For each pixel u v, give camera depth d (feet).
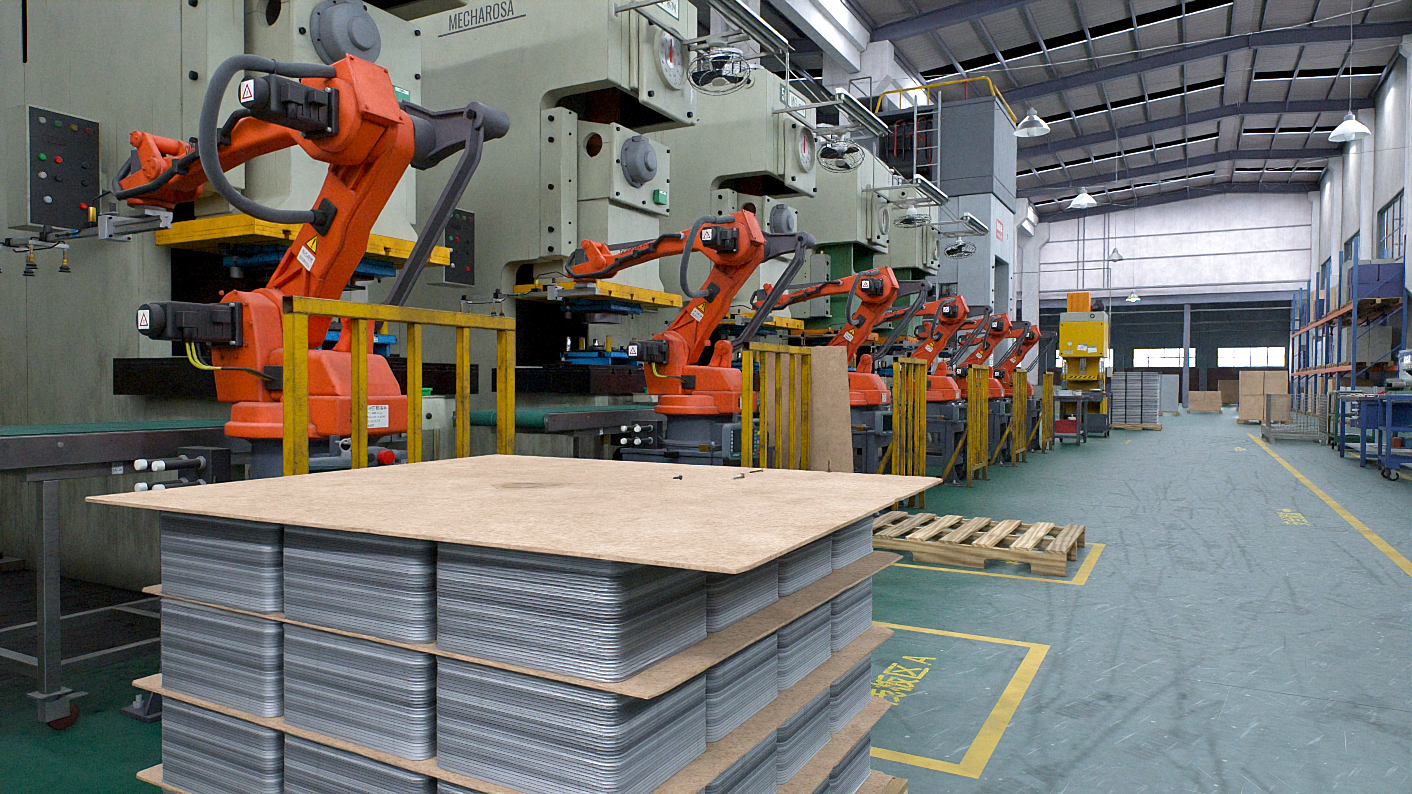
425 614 3.978
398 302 8.860
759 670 4.600
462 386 8.329
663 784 3.753
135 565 13.321
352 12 12.892
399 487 5.410
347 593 4.161
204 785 4.722
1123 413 64.482
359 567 4.128
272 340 8.589
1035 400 42.016
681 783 3.764
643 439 15.059
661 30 19.532
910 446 21.702
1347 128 46.510
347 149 8.017
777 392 14.758
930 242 40.276
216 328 8.322
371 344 8.886
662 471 6.490
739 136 25.947
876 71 67.004
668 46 20.021
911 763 7.460
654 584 3.695
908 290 22.491
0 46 14.993
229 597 4.595
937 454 30.286
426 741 3.988
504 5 19.921
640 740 3.609
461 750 3.846
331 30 12.669
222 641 4.628
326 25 12.699
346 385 8.161
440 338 21.006
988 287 50.080
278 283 8.985
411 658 3.979
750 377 13.695
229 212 13.104
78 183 13.003
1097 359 62.091
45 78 14.325
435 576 4.013
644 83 19.248
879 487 5.572
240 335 8.499
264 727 4.480
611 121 20.691
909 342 39.952
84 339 13.894
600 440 18.222
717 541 3.634
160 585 5.067
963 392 36.383
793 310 33.740
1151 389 63.595
